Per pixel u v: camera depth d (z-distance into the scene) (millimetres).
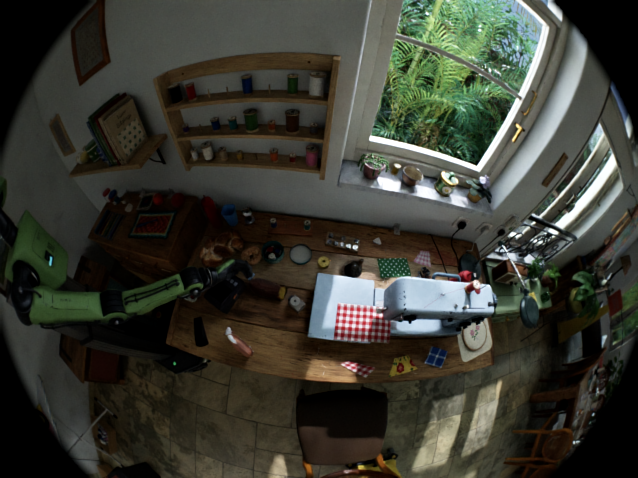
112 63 272
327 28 336
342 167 835
